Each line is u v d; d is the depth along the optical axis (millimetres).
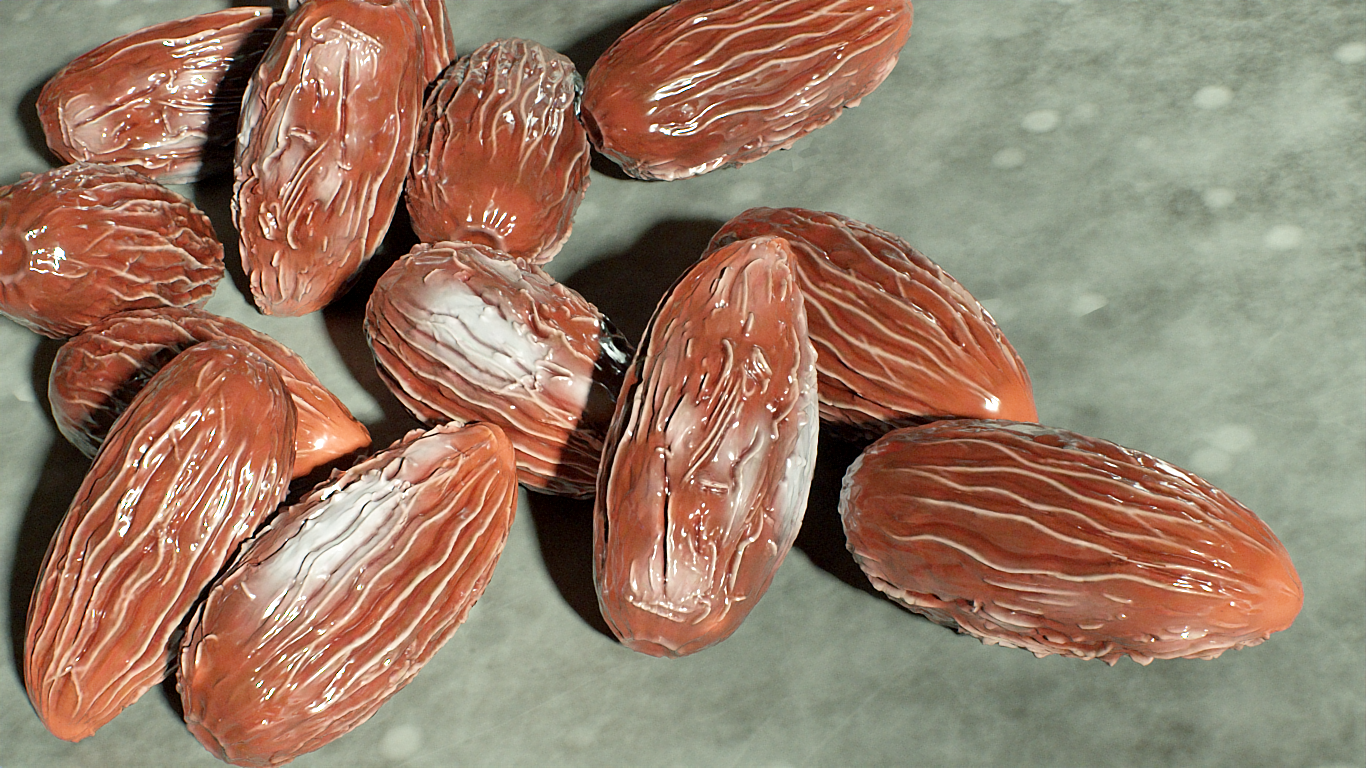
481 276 366
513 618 354
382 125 388
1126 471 314
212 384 342
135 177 397
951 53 425
